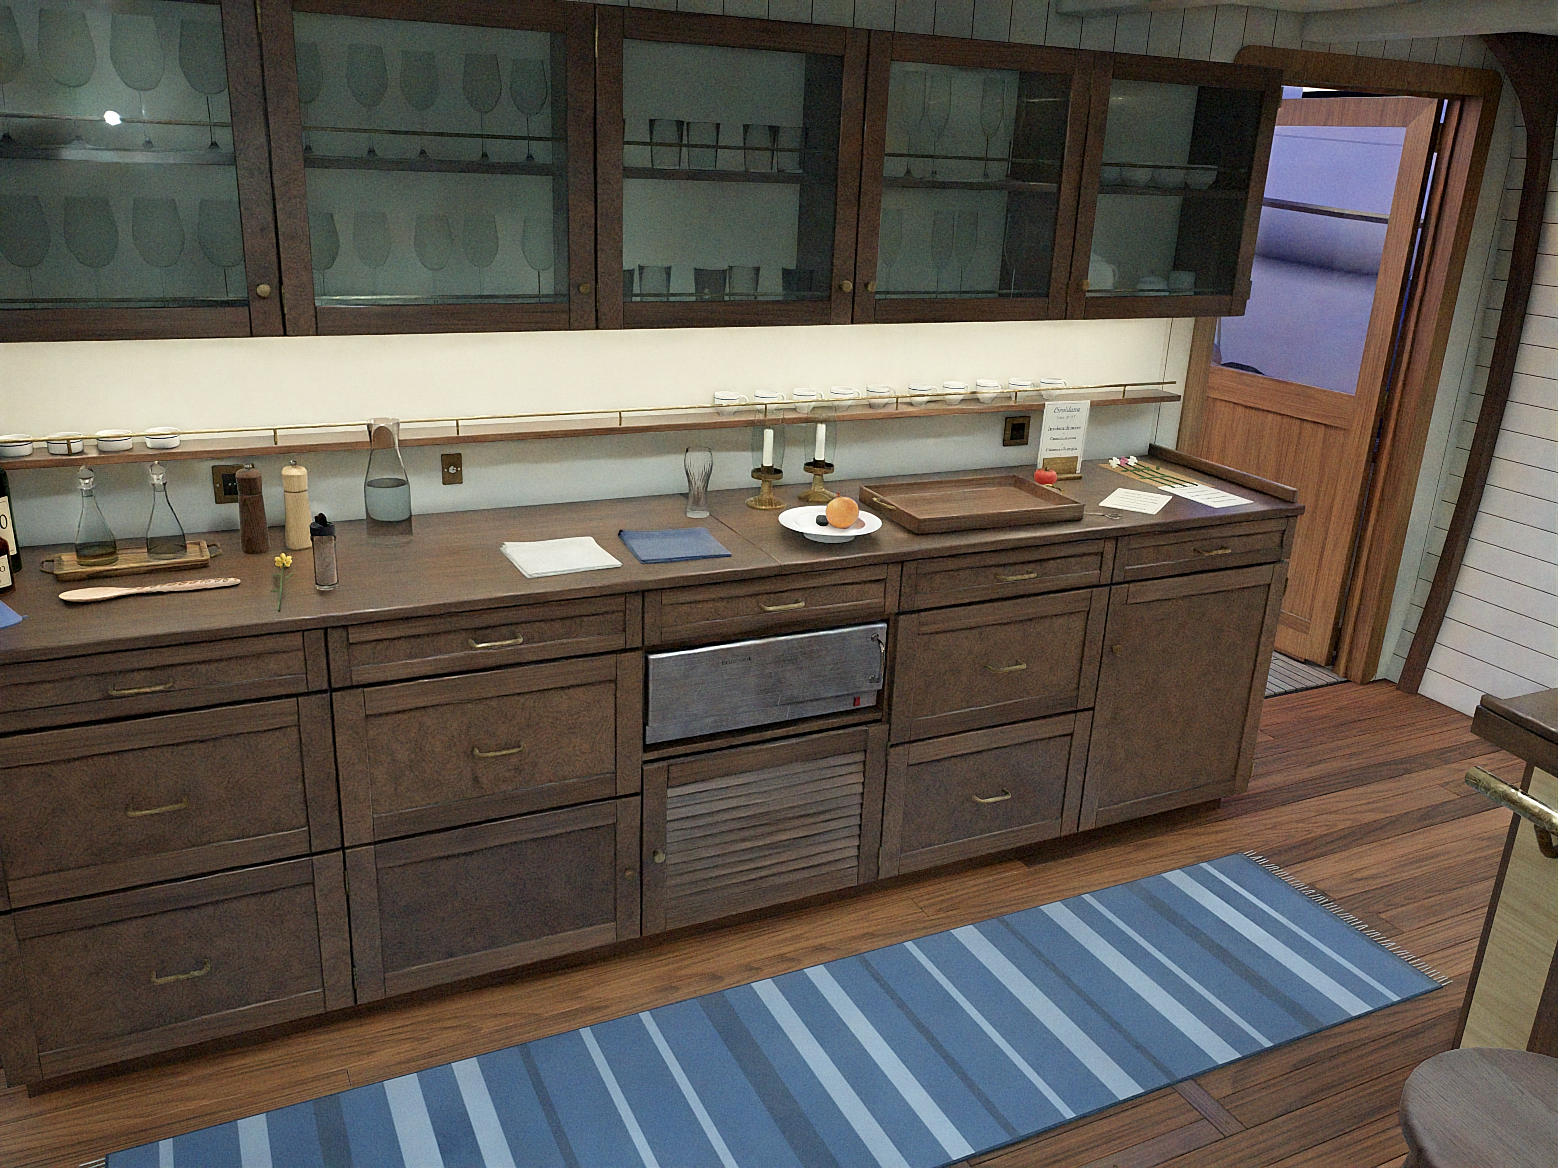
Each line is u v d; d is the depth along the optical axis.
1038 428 3.524
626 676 2.540
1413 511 4.371
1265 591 3.312
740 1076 2.474
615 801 2.624
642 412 2.989
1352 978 2.863
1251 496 3.316
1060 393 3.520
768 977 2.783
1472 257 4.099
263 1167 2.207
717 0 2.773
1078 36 3.199
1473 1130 1.370
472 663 2.386
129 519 2.570
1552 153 3.906
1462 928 3.084
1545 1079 1.452
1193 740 3.372
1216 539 3.170
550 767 2.537
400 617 2.285
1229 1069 2.565
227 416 2.591
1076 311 3.106
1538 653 4.113
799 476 3.233
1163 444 3.762
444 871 2.506
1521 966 1.823
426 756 2.411
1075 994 2.764
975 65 2.776
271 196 2.248
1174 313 3.246
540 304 2.520
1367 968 2.901
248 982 2.396
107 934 2.248
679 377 3.002
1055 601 2.988
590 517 2.865
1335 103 4.278
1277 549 3.272
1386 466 4.321
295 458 2.675
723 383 3.058
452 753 2.433
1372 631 4.461
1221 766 3.457
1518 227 4.012
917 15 2.990
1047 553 2.930
